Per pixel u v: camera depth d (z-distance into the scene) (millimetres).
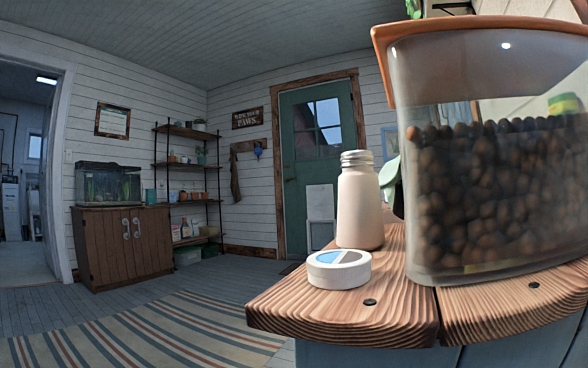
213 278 2211
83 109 1865
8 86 2040
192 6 1731
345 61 2690
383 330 100
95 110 1996
